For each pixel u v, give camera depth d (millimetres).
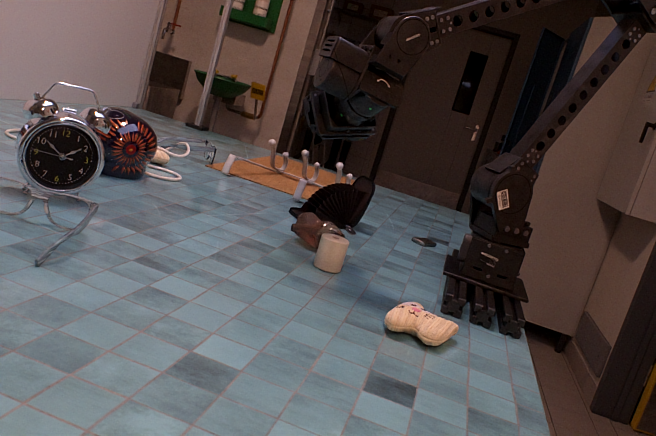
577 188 3391
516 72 6705
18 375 460
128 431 434
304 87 3295
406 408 587
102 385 479
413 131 7093
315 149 5143
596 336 3053
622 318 2845
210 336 614
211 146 1552
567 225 3423
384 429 537
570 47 3657
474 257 1004
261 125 3325
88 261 710
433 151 7076
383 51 848
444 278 1107
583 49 3303
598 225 3392
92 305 605
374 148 7093
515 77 6713
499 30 6681
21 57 1592
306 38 3225
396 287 966
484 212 1047
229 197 1237
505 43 6793
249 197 1291
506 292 985
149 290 680
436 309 915
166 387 502
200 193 1198
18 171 983
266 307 731
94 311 594
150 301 653
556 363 3342
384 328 776
